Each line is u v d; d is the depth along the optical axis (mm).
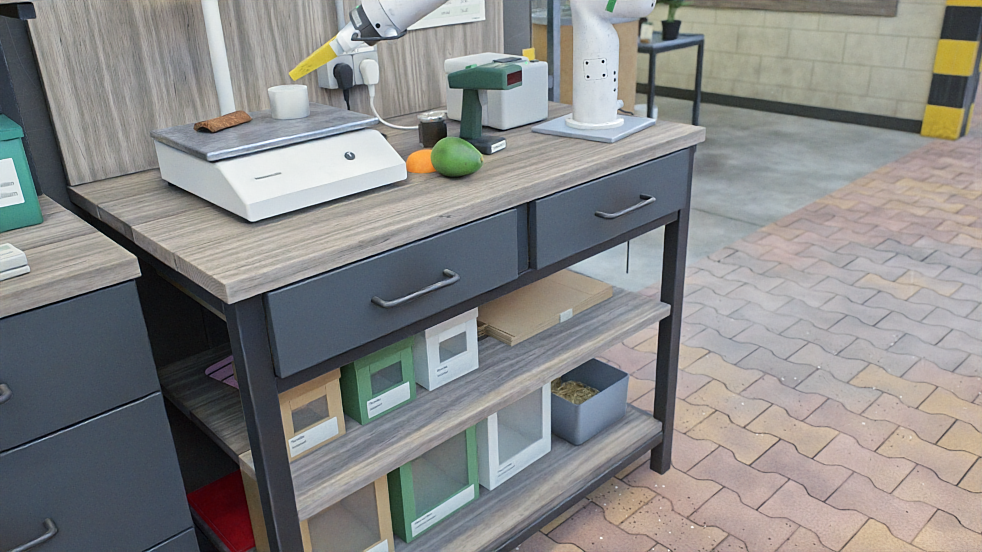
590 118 1642
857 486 1951
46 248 1127
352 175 1273
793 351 2570
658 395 1934
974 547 1751
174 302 1630
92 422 1111
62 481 1104
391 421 1417
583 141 1592
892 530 1807
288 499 1179
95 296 1065
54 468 1091
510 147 1566
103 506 1157
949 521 1828
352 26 1230
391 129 1743
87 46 1362
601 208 1493
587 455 1833
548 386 1775
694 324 2764
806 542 1781
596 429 1896
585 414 1840
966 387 2343
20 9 1046
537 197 1357
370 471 1291
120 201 1320
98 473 1138
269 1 1565
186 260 1070
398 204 1260
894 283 3022
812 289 2996
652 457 2015
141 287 1572
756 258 3287
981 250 3291
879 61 5117
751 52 5745
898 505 1883
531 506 1677
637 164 1548
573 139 1610
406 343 1422
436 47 1883
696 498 1928
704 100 6148
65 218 1248
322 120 1365
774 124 5434
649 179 1577
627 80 3945
